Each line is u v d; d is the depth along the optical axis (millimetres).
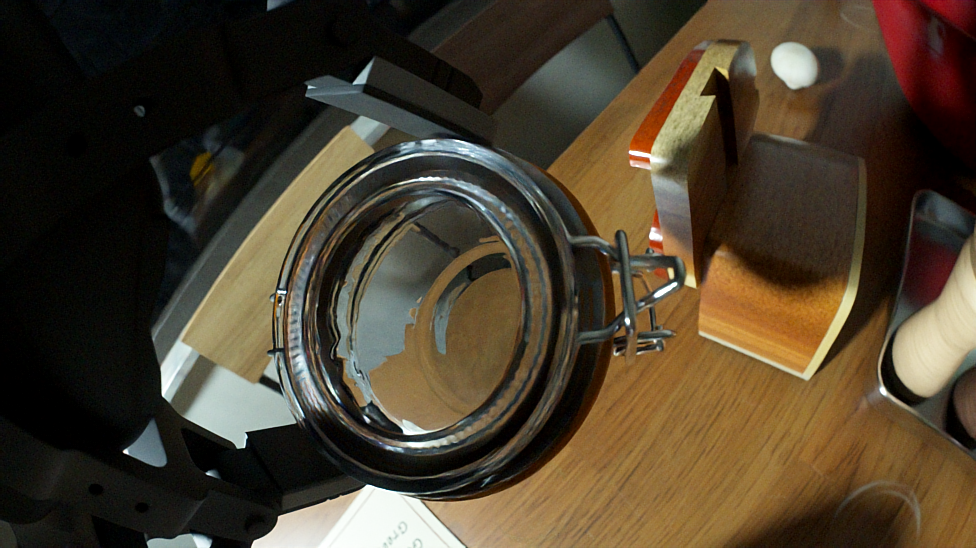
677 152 129
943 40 78
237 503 62
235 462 75
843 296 124
